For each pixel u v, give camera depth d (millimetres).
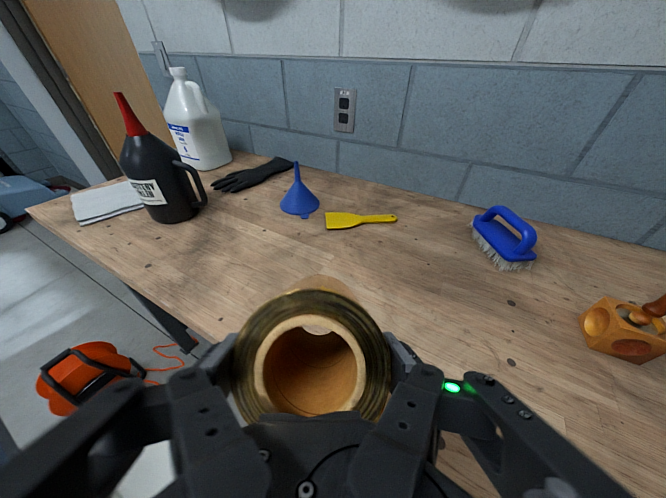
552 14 424
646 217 516
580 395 307
